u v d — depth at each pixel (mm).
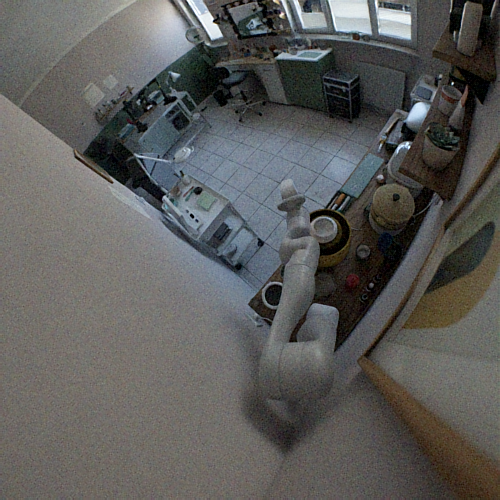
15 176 273
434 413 61
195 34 2632
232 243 1959
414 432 57
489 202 121
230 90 3189
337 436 157
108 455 96
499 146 102
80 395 126
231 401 280
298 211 612
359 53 1547
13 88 959
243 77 2350
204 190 1619
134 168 2348
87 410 119
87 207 515
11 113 460
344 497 64
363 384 224
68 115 2239
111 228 543
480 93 223
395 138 1046
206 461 150
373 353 256
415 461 51
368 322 577
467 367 61
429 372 94
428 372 96
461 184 314
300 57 1804
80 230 379
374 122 2090
